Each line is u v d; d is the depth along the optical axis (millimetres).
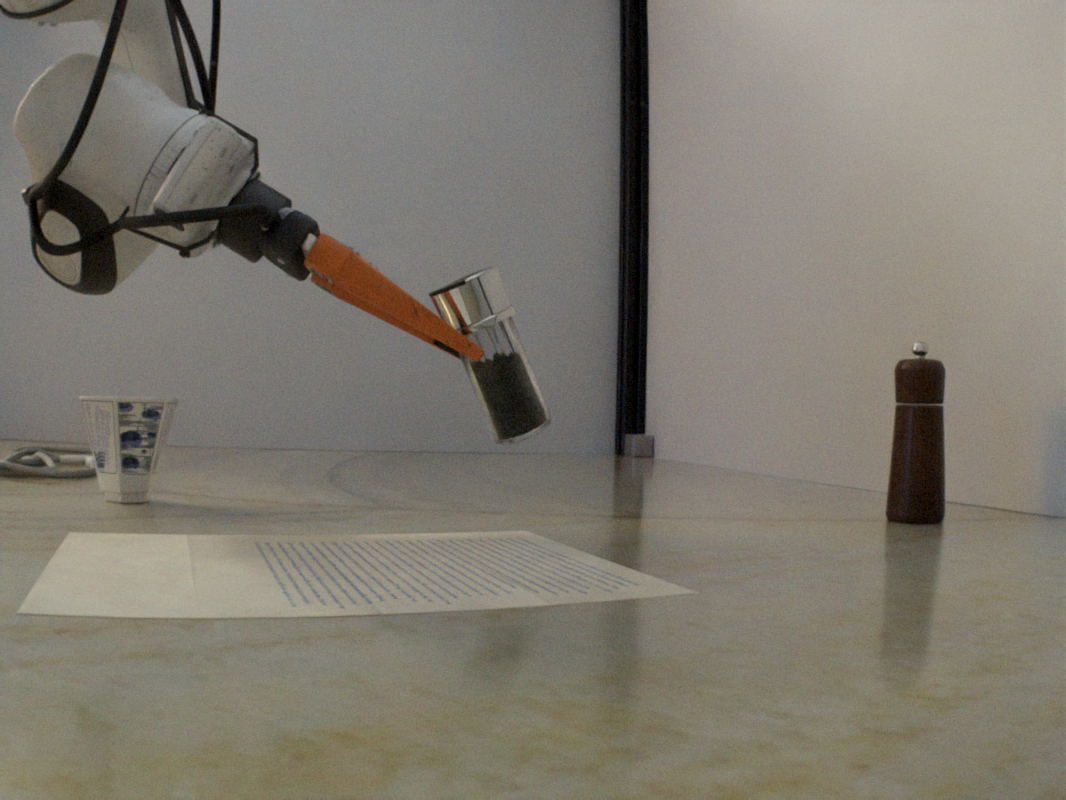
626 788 190
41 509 574
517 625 344
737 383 1223
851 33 949
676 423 1410
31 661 245
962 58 764
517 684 269
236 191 559
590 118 1553
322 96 1428
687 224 1387
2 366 1283
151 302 1353
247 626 320
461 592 401
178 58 624
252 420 1395
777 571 463
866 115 932
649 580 438
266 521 599
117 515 579
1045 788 159
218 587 382
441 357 1477
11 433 1286
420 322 576
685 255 1393
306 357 1419
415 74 1470
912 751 201
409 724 229
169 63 615
